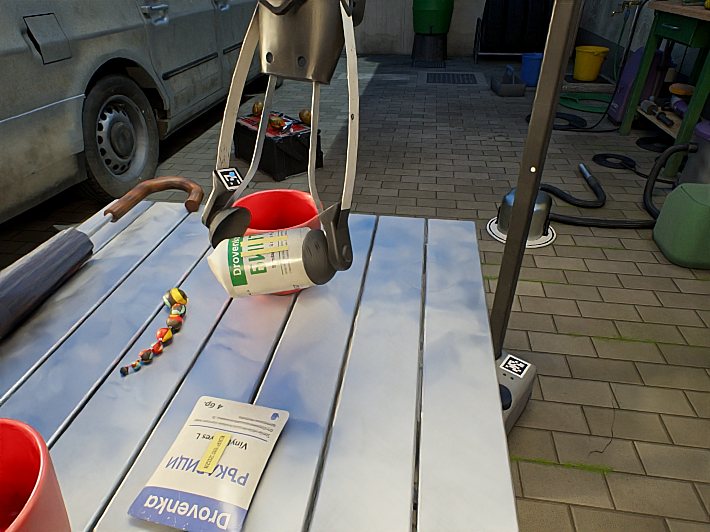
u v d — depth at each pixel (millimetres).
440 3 5373
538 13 5185
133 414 408
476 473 358
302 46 288
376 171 2737
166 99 2529
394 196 2442
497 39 5382
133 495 345
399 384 434
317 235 318
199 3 2854
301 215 578
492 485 350
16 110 1653
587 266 1869
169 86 2577
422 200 2399
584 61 4321
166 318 518
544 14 5205
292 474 359
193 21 2776
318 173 2718
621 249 1976
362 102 4094
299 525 326
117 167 2458
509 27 5281
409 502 339
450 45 6040
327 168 2783
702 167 2153
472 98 4183
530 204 966
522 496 1067
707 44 2486
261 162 2702
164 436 388
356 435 388
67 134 1874
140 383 438
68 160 1901
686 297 1692
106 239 668
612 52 4601
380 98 4209
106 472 361
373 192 2487
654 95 3243
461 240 658
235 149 2916
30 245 2044
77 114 1903
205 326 506
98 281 580
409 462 366
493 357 463
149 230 690
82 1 1928
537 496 1067
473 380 438
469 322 508
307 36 285
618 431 1213
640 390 1328
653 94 3238
